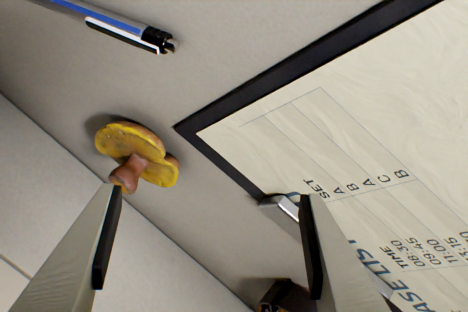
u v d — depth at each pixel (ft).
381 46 0.881
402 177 1.080
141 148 1.393
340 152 1.111
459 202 1.056
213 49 1.092
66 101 1.507
